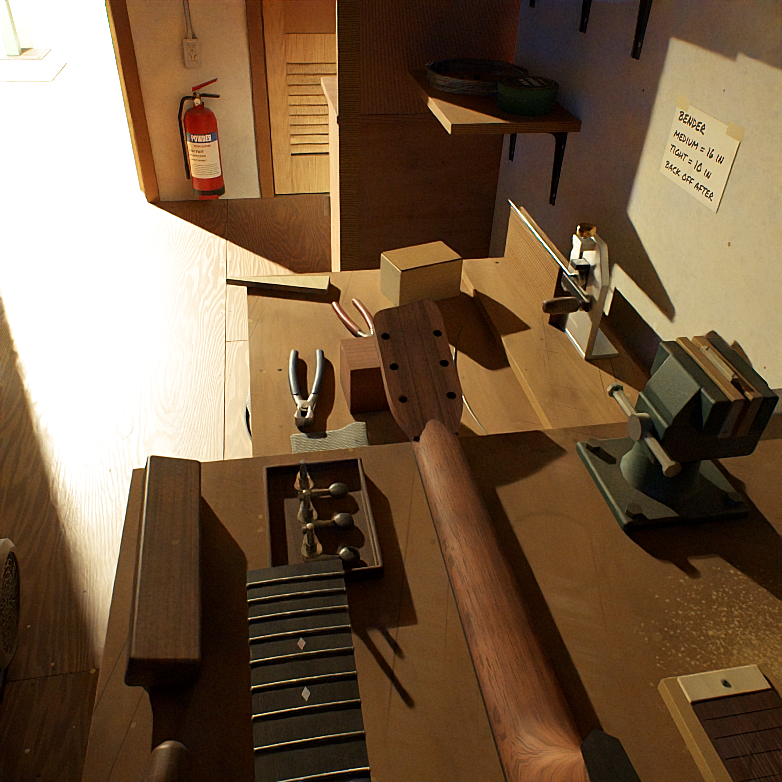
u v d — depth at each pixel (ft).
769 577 1.859
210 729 1.489
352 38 4.815
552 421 3.042
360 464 2.092
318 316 3.795
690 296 3.153
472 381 3.360
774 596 1.810
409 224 5.727
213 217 10.746
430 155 5.409
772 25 2.527
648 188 3.421
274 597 1.374
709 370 1.863
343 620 1.342
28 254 9.575
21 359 7.601
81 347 7.820
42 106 15.112
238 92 10.418
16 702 4.546
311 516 1.918
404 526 1.962
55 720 4.460
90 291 8.822
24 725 4.428
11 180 11.689
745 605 1.785
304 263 9.616
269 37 10.062
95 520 5.804
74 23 19.350
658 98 3.273
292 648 1.288
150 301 8.671
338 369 3.405
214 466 2.131
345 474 2.103
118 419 6.847
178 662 1.497
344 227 5.642
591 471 2.128
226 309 8.577
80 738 4.374
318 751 1.141
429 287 3.878
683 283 3.198
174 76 10.136
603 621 1.734
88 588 5.266
